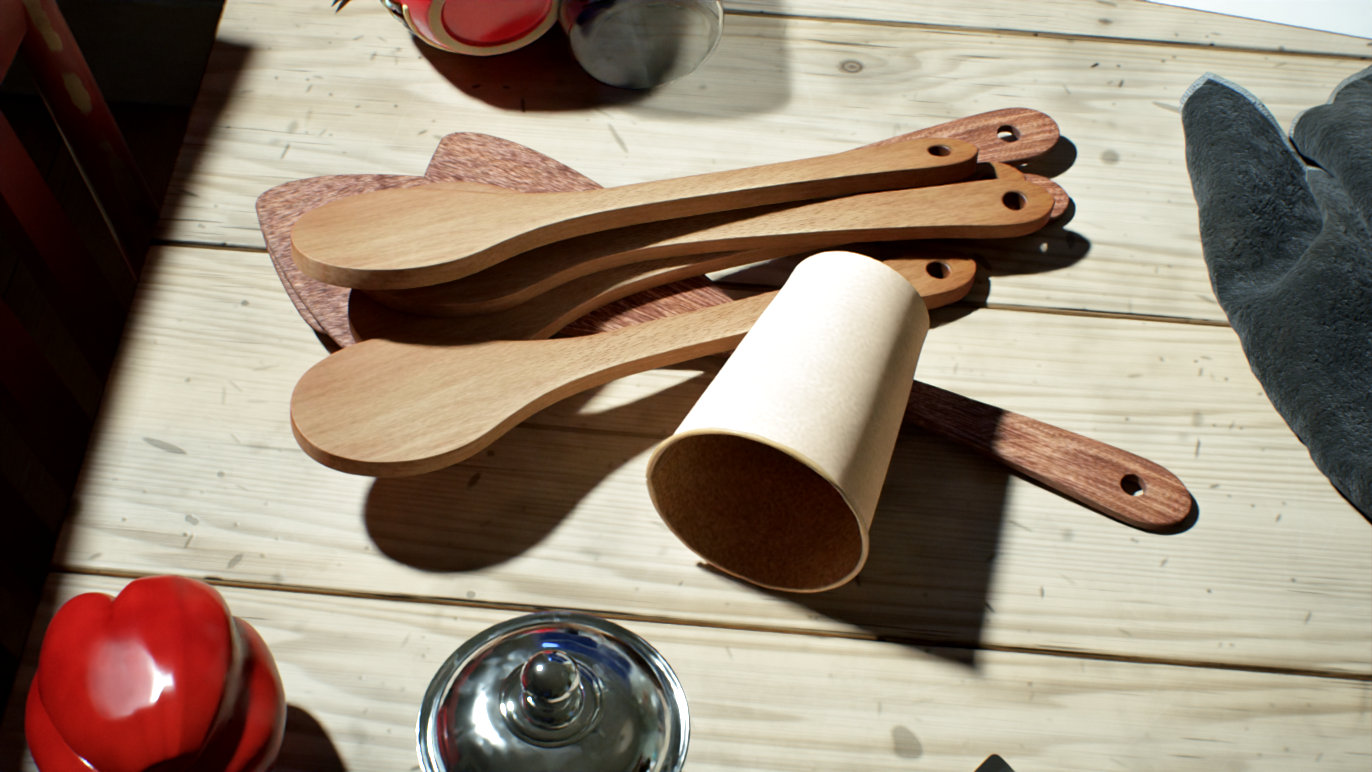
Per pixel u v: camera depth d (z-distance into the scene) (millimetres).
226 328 960
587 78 1054
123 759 748
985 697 855
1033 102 1049
